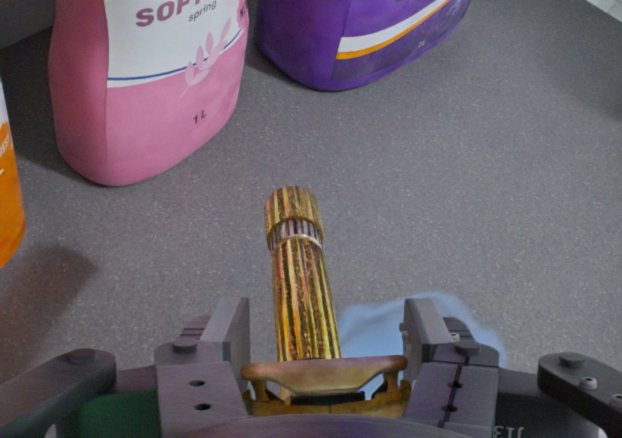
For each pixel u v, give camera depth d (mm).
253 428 57
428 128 468
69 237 373
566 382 132
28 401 123
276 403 166
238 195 409
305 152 437
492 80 507
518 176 458
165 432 96
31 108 418
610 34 566
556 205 449
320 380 168
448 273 404
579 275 420
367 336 371
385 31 442
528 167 464
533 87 511
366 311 379
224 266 380
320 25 426
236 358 165
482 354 145
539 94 508
